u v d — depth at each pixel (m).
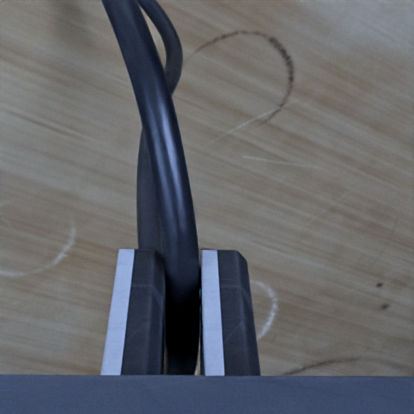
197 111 0.541
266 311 0.672
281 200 0.607
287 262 0.646
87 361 0.648
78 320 0.620
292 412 0.135
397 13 0.540
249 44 0.523
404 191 0.636
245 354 0.166
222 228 0.606
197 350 0.206
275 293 0.663
